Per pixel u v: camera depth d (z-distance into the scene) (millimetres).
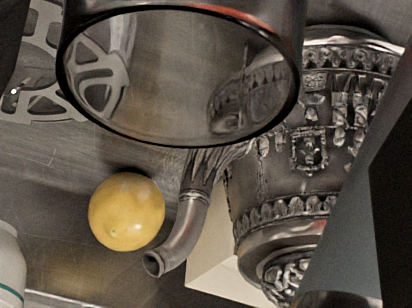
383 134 301
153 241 693
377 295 255
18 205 661
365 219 277
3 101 528
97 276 658
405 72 319
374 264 262
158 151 621
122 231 600
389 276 81
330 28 471
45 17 431
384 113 312
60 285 642
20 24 80
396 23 466
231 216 466
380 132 304
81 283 650
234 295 662
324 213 402
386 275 82
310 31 467
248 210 431
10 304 501
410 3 451
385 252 83
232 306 692
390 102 313
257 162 432
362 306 255
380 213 85
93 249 668
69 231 667
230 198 457
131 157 634
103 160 644
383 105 319
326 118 419
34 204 667
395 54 434
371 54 430
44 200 672
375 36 474
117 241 608
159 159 632
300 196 410
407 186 81
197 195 406
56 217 669
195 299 682
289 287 418
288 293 420
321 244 291
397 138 85
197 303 681
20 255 525
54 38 516
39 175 676
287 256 416
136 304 660
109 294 655
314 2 459
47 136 622
